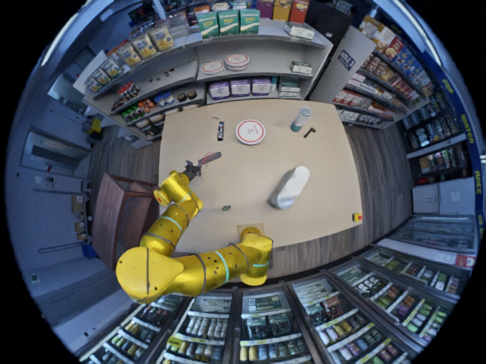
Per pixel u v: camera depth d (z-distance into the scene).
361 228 1.453
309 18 0.435
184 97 1.033
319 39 0.508
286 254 1.439
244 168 0.867
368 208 1.492
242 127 0.860
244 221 0.821
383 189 1.528
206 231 0.813
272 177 0.857
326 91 1.150
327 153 0.880
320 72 1.097
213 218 0.825
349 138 1.651
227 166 0.870
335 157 0.876
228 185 0.853
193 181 0.858
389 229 1.420
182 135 0.908
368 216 1.475
